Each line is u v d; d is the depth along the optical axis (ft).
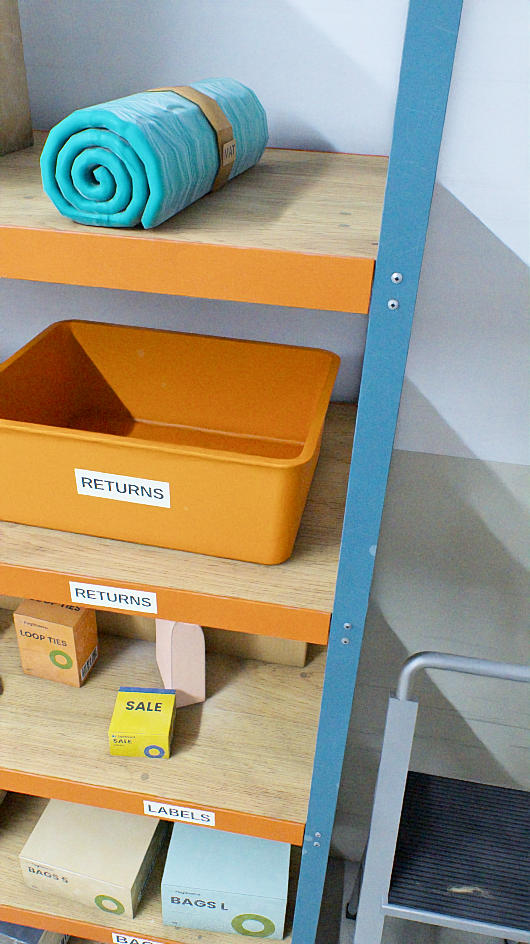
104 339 3.528
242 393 3.514
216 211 2.336
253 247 1.994
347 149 3.383
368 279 1.977
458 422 3.985
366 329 3.805
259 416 3.552
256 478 2.589
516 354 3.739
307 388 3.435
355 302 2.015
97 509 2.827
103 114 1.948
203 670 3.696
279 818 3.292
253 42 3.227
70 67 3.404
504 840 3.982
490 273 3.557
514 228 3.435
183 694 3.737
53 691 3.835
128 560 2.812
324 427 3.765
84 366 3.617
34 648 3.795
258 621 2.680
